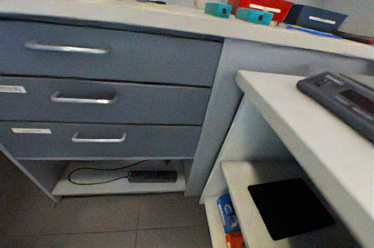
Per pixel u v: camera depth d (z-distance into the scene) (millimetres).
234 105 481
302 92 320
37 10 263
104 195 834
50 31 297
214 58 376
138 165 903
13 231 647
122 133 503
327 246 404
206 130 541
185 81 407
